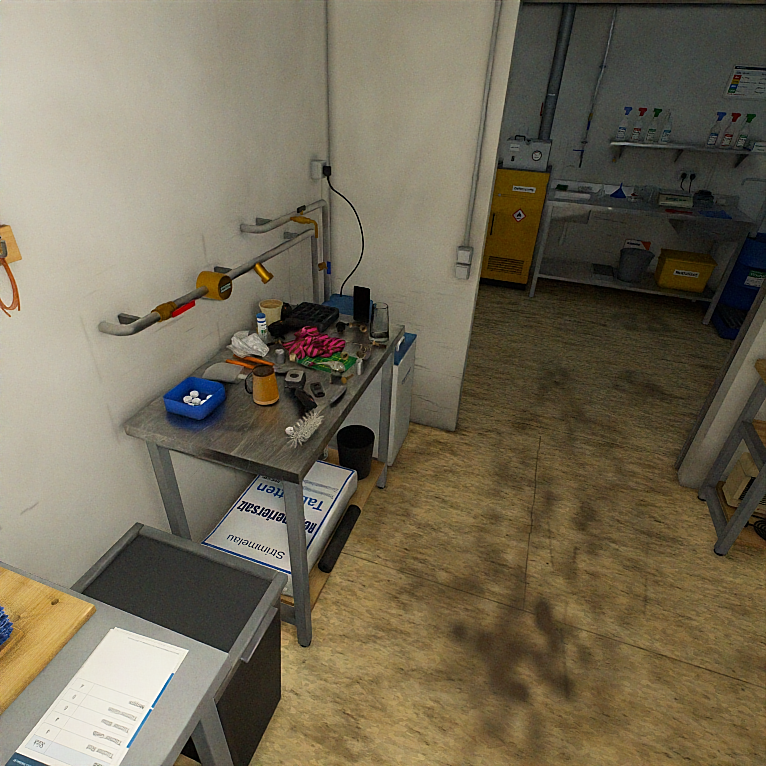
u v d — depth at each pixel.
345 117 2.137
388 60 1.972
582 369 3.494
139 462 1.464
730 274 4.253
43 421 1.129
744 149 4.011
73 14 1.001
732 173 4.176
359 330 1.907
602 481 2.502
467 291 2.352
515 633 1.788
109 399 1.303
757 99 3.885
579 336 3.958
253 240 1.797
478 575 1.992
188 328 1.551
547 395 3.179
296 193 2.028
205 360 1.671
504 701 1.589
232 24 1.454
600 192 4.379
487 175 2.065
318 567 1.766
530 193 4.296
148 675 0.791
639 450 2.731
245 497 1.905
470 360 3.538
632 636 1.797
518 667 1.684
